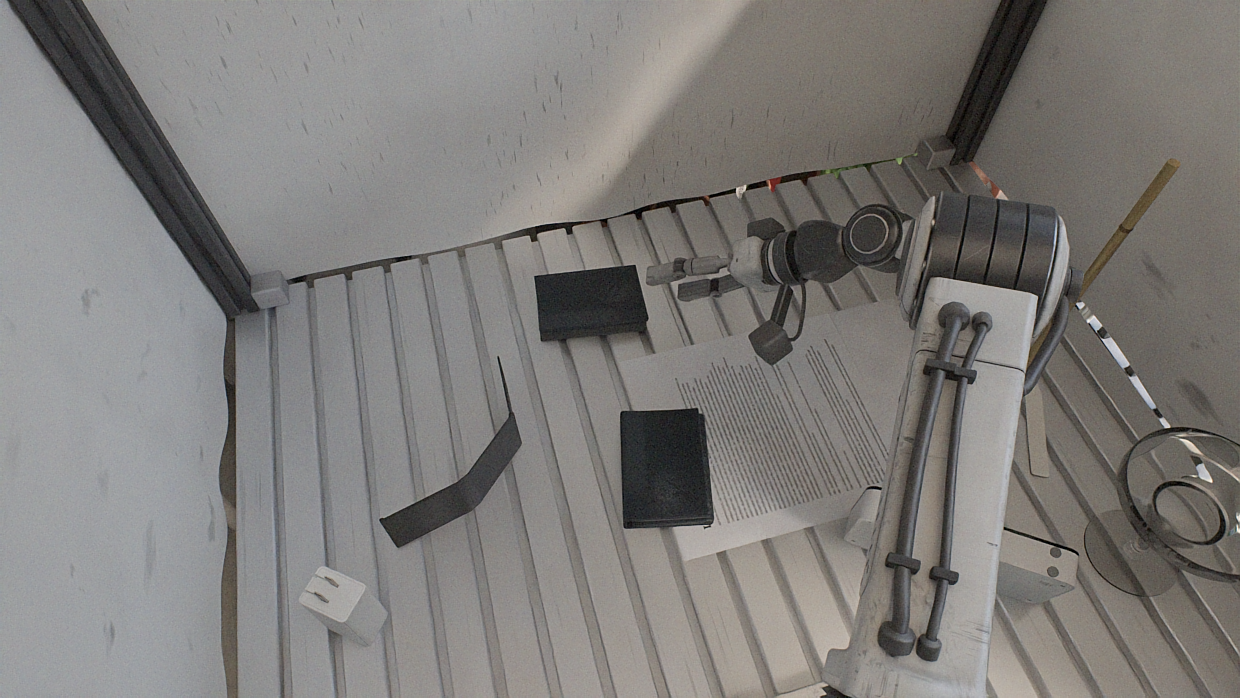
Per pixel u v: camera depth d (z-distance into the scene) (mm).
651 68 765
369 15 645
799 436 751
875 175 951
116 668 483
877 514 350
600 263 869
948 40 834
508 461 733
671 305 852
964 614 296
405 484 725
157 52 624
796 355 801
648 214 910
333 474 730
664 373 790
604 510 710
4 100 511
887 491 328
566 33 710
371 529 704
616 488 722
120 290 605
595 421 760
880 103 883
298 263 845
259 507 712
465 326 823
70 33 562
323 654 642
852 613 660
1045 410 766
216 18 617
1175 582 673
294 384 784
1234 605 662
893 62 841
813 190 935
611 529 701
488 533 698
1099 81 752
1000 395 330
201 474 688
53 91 573
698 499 695
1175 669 634
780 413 764
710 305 839
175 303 711
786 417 762
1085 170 789
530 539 695
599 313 809
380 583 686
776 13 753
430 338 814
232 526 1105
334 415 765
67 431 493
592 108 779
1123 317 791
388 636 661
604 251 879
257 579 676
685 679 631
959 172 946
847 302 839
